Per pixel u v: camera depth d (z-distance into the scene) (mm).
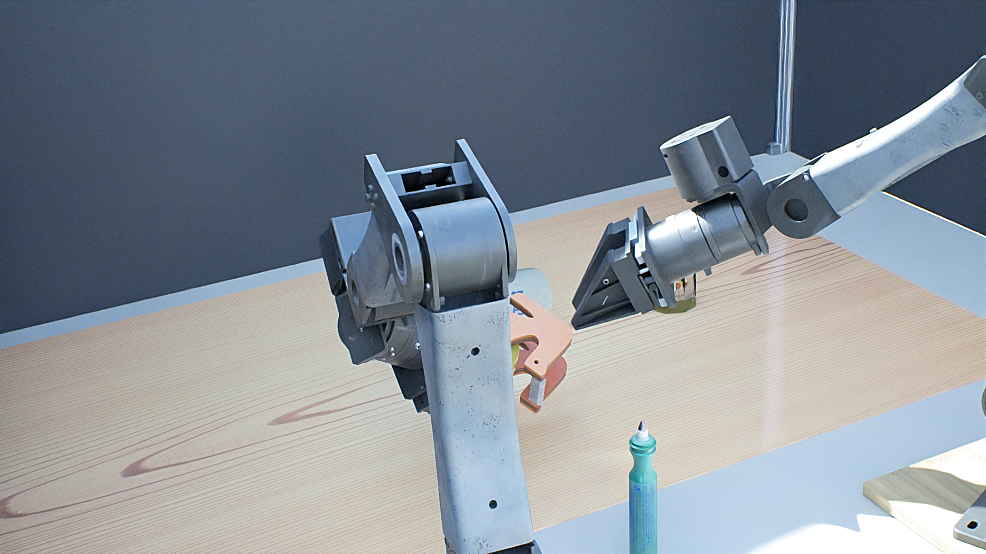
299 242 1917
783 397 1504
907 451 1395
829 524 1286
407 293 938
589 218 2017
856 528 1278
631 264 1312
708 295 1753
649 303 1331
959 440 1408
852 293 1736
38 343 1732
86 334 1748
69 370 1658
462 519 982
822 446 1412
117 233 1792
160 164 1785
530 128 2022
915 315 1669
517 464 992
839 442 1417
